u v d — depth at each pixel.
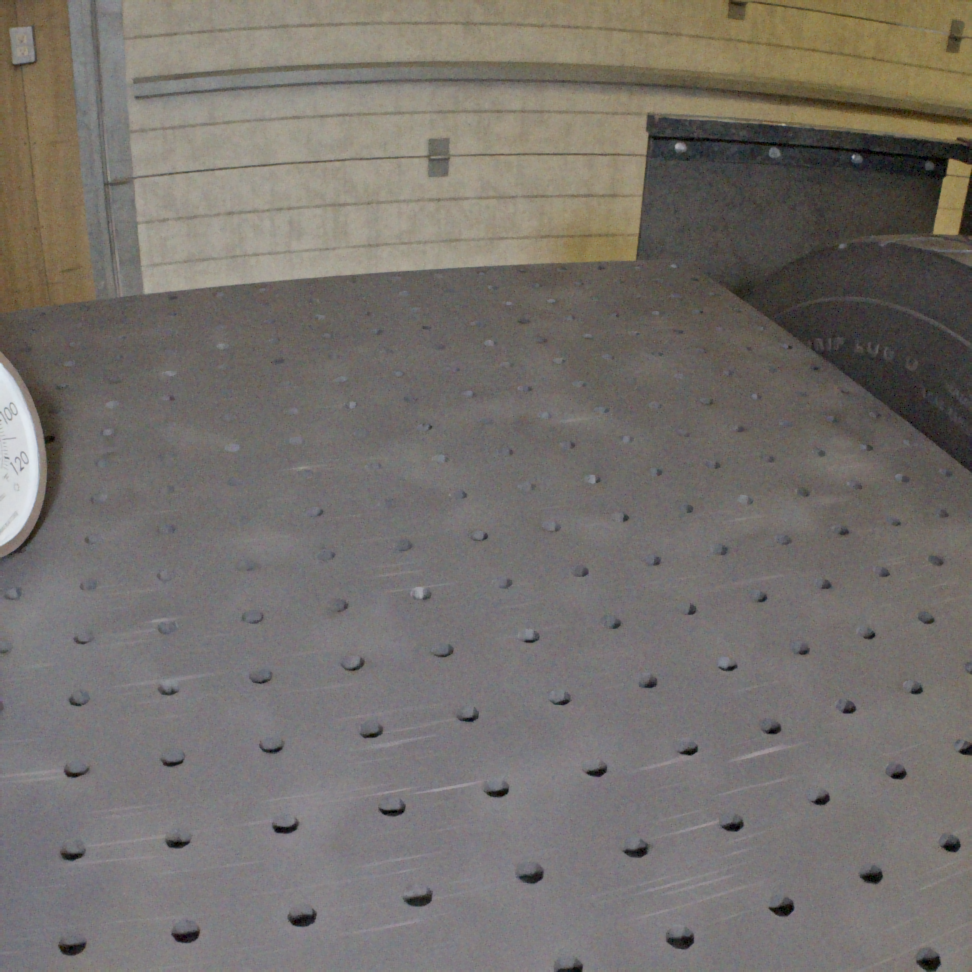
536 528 0.617
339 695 0.479
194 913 0.360
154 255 2.908
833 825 0.409
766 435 0.744
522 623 0.534
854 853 0.394
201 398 0.766
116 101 2.596
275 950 0.348
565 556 0.591
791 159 1.372
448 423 0.739
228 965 0.340
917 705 0.478
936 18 3.146
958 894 0.369
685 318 0.964
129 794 0.412
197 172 2.802
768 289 1.102
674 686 0.492
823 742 0.456
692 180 1.355
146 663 0.491
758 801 0.423
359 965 0.345
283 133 2.814
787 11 3.000
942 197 3.622
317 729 0.457
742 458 0.709
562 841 0.403
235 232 2.949
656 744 0.456
